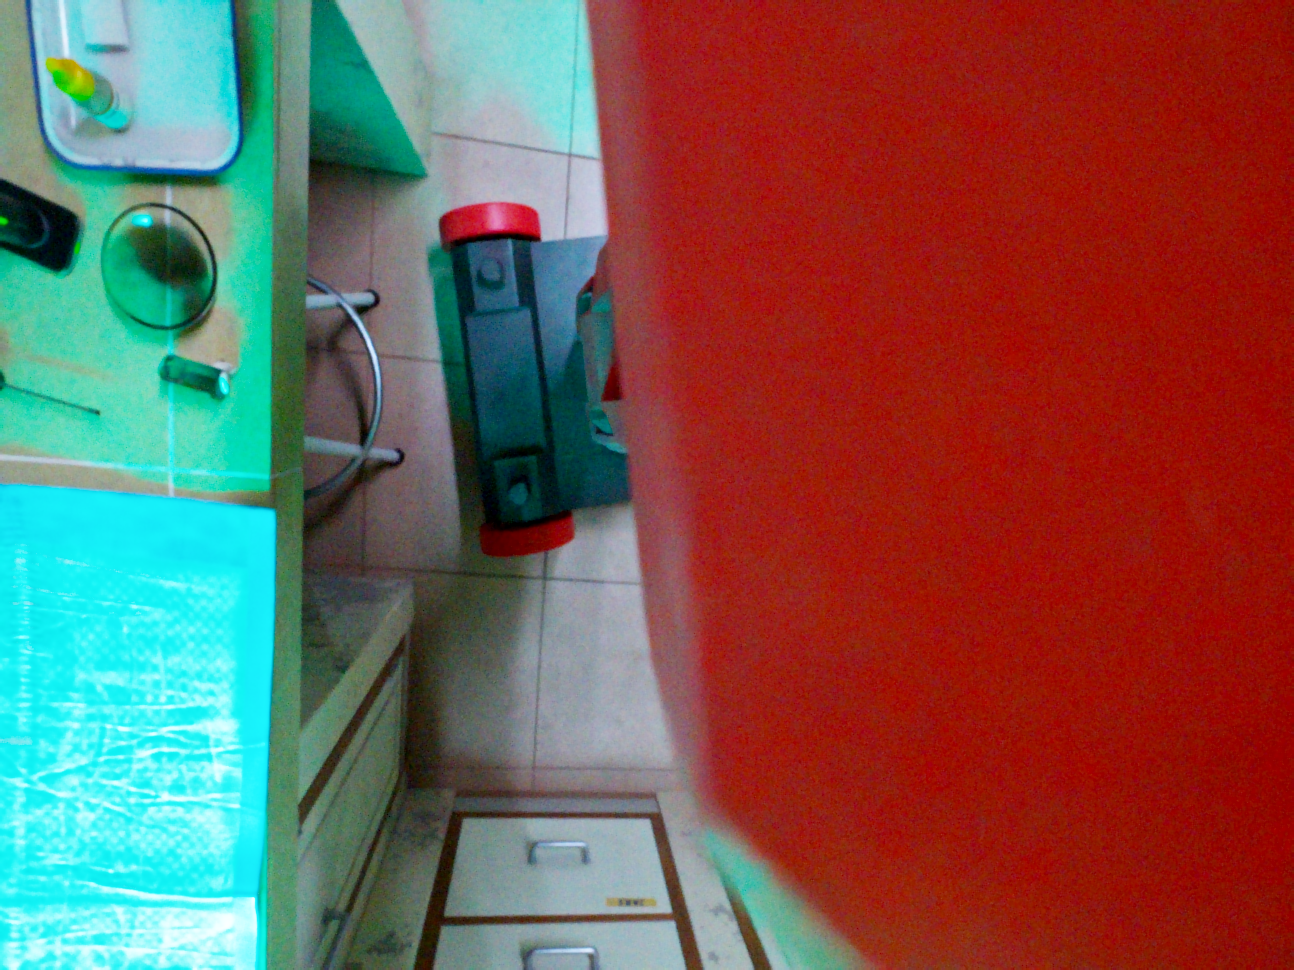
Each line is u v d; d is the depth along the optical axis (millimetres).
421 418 1370
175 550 509
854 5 50
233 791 539
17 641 498
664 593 96
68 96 461
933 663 55
